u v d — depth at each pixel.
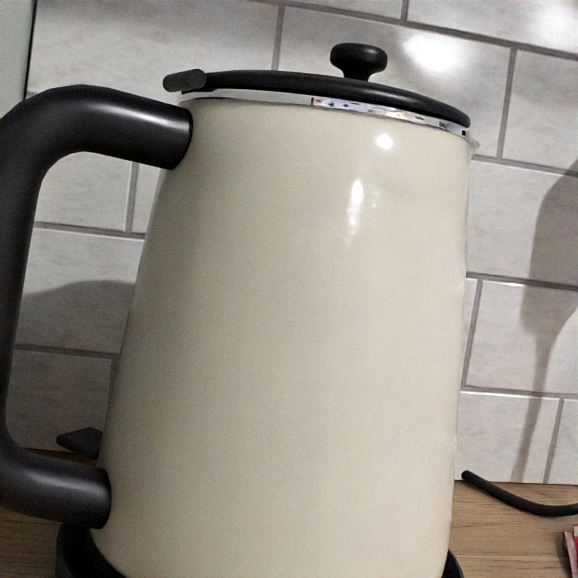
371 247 0.251
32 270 0.444
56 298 0.449
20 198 0.245
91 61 0.432
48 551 0.341
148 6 0.432
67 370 0.456
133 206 0.448
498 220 0.482
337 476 0.252
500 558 0.394
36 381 0.454
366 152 0.250
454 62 0.463
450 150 0.270
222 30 0.440
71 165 0.439
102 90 0.257
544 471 0.514
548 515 0.455
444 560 0.299
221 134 0.259
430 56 0.460
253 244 0.251
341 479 0.252
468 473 0.501
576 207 0.489
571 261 0.494
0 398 0.256
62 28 0.427
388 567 0.263
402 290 0.257
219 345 0.253
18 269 0.252
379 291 0.253
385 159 0.252
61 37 0.428
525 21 0.466
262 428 0.249
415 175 0.257
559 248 0.491
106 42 0.432
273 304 0.249
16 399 0.454
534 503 0.460
